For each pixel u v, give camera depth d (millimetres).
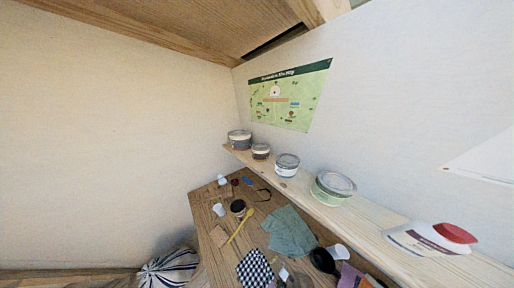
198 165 769
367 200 348
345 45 240
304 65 317
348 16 219
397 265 210
